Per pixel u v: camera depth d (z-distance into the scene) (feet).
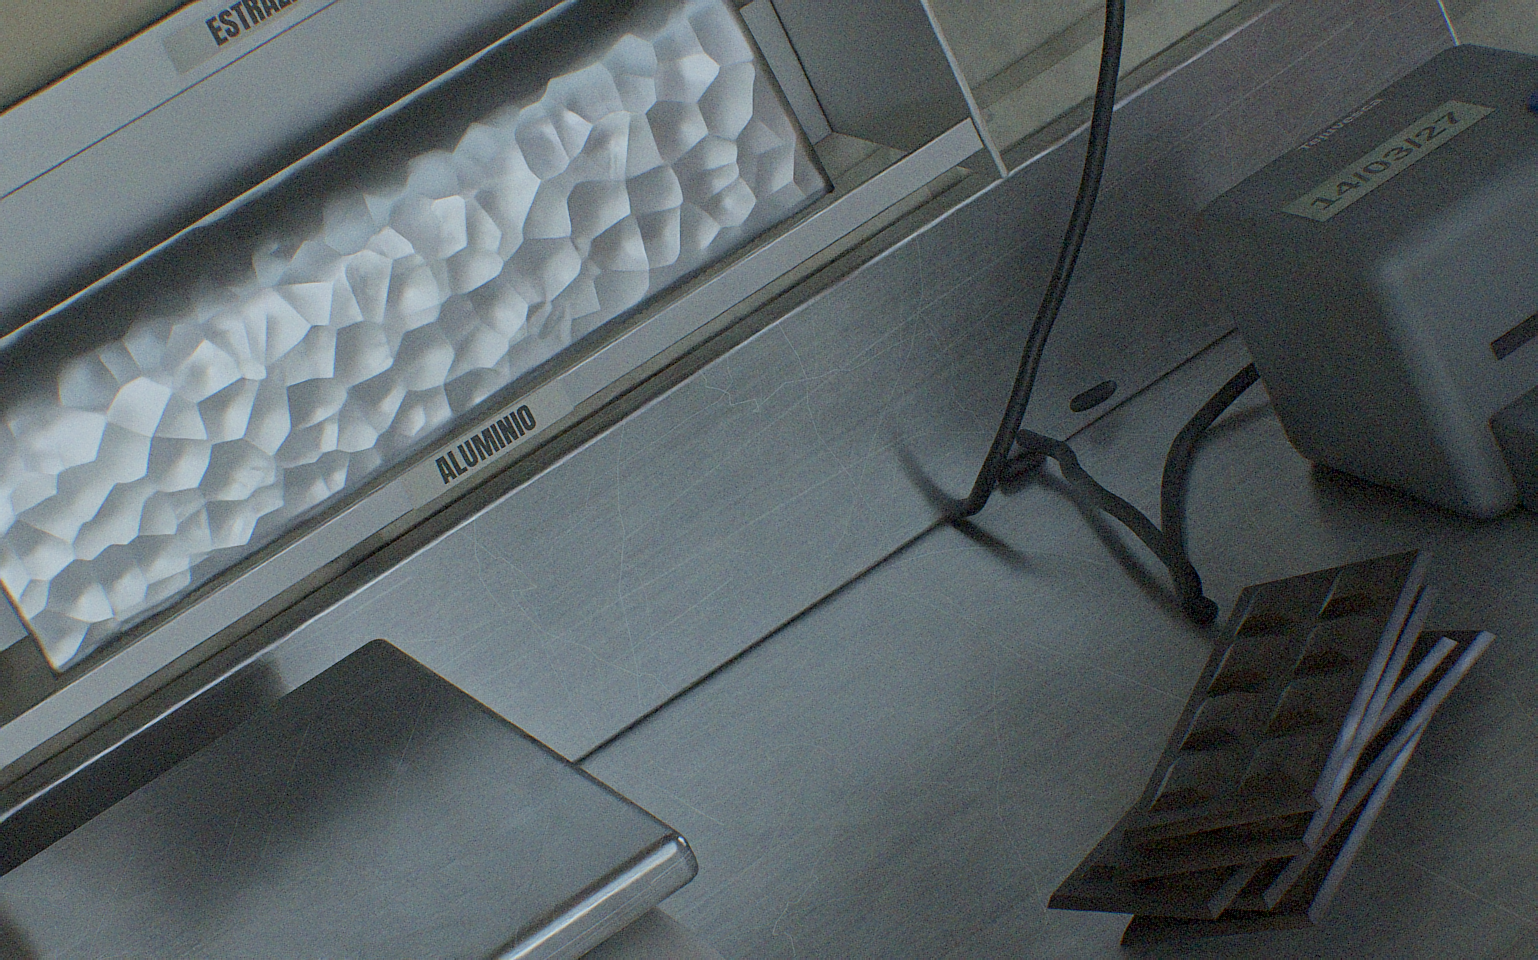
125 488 4.445
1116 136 5.140
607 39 4.610
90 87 4.255
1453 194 4.471
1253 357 4.792
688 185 4.634
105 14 4.262
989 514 5.108
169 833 4.396
